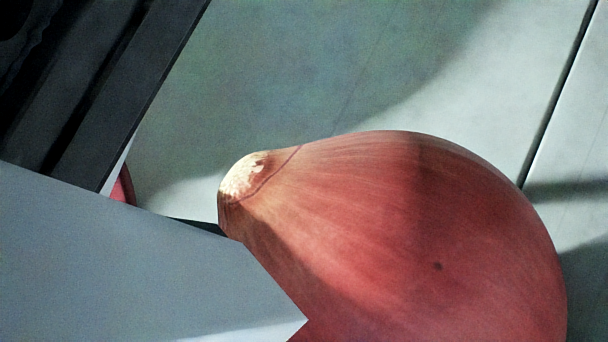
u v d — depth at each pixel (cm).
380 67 38.4
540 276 27.9
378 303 26.4
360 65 38.6
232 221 28.1
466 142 36.1
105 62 7.2
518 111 36.2
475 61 37.5
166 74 8.2
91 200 5.3
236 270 6.5
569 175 34.6
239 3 41.3
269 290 6.8
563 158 34.9
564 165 34.8
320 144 28.8
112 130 7.5
